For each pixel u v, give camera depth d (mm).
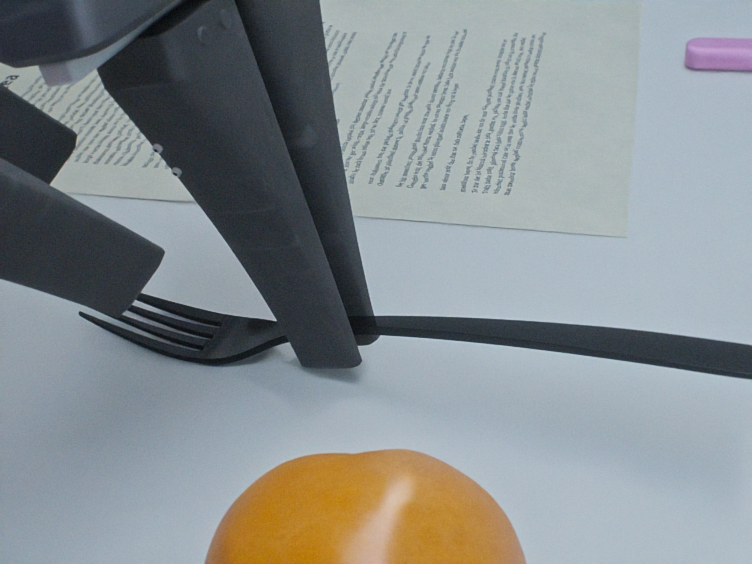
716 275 446
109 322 430
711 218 477
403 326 388
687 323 424
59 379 406
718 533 345
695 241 464
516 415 387
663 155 518
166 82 325
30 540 348
